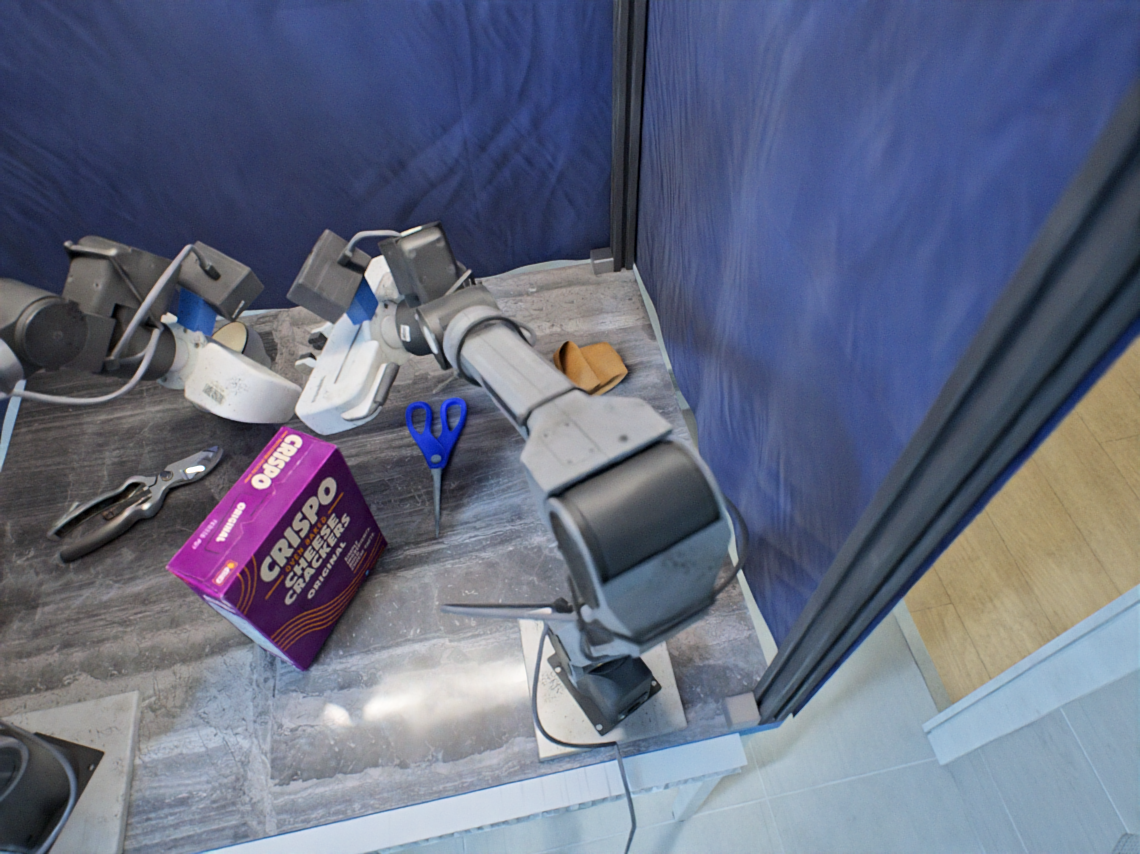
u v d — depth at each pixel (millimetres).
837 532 574
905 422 446
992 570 1742
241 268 678
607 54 867
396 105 869
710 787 1125
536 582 830
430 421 945
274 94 819
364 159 911
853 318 475
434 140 906
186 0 733
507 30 824
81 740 731
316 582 727
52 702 764
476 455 926
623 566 379
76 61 761
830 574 489
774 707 680
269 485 659
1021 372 276
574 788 715
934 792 1480
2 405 968
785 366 615
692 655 782
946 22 339
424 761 728
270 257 993
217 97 814
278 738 741
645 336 1032
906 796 1477
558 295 1078
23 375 536
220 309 670
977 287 358
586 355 987
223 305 669
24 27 726
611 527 375
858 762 1513
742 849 1429
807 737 1541
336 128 873
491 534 864
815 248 522
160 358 641
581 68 871
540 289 1085
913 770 1503
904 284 412
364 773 722
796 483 625
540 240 1080
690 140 745
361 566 804
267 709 757
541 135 940
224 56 783
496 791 714
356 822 701
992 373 302
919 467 366
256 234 959
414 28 794
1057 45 283
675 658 781
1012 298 273
